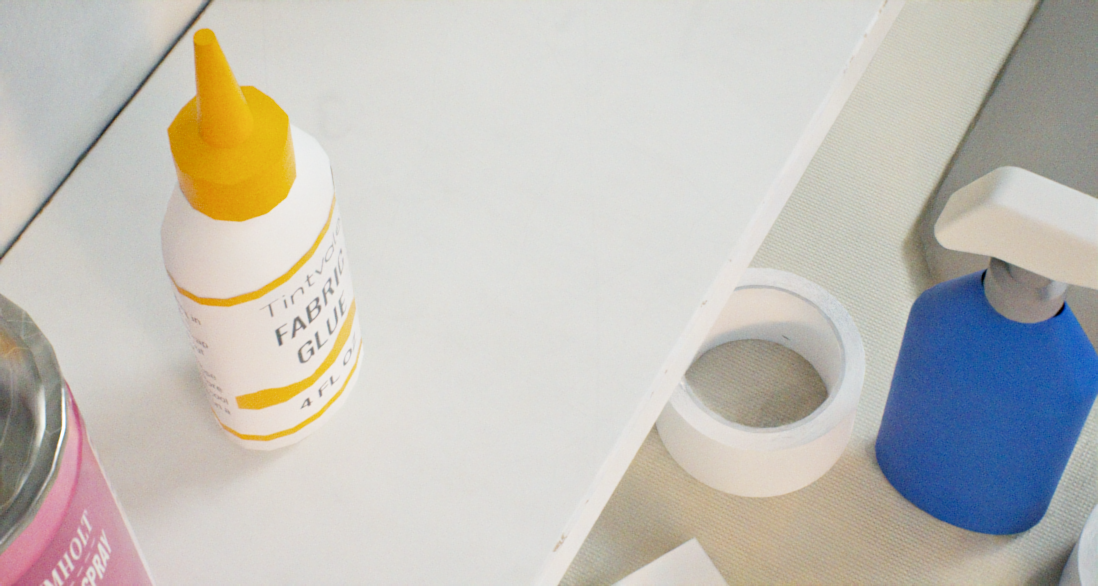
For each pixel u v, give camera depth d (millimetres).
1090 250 789
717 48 573
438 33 577
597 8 581
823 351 1014
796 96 564
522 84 568
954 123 1112
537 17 580
